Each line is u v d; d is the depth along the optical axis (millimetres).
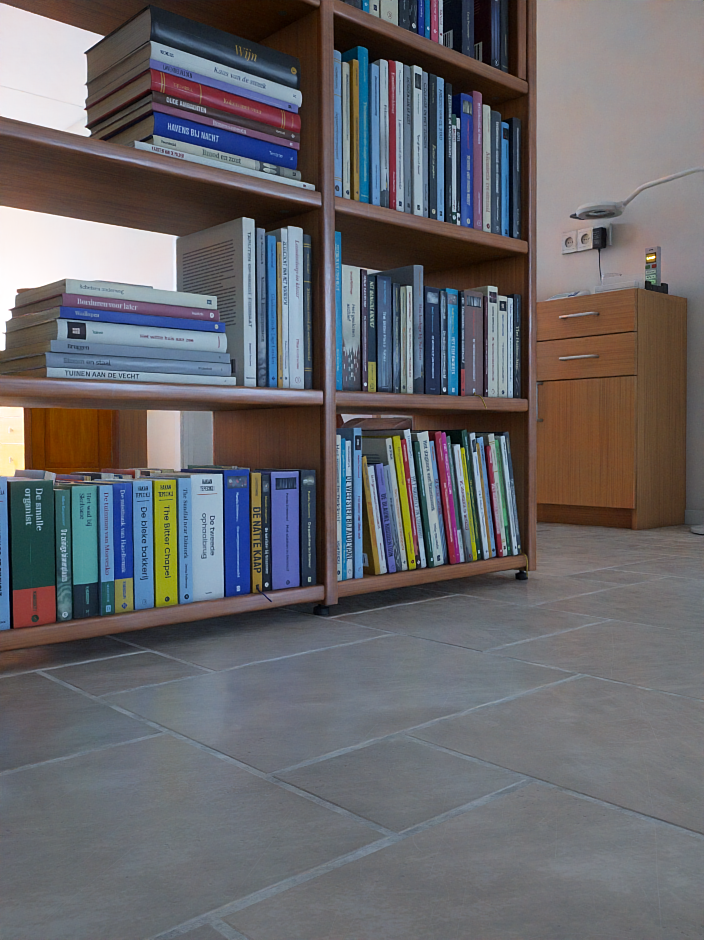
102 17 1484
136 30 1300
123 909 560
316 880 595
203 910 558
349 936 527
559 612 1517
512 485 1835
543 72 3479
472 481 1757
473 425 1957
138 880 597
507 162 1809
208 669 1154
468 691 1042
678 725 913
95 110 1392
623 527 2966
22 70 5593
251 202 1429
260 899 572
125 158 1229
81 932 534
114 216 1511
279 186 1407
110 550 1233
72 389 1184
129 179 1300
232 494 1374
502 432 1835
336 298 1504
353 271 1531
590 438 2978
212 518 1351
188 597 1320
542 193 3499
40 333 1231
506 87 1790
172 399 1287
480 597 1669
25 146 1153
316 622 1447
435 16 1647
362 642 1300
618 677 1099
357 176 1527
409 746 856
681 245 3078
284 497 1436
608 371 2920
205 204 1439
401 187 1605
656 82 3130
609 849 637
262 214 1505
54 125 6563
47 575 1175
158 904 565
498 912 553
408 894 576
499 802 722
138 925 541
